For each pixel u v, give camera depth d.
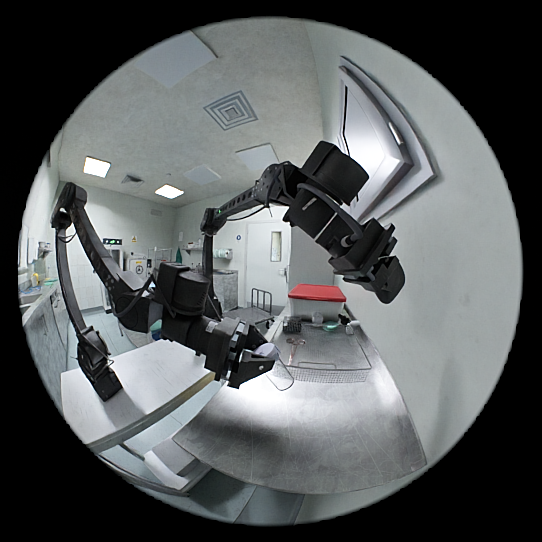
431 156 0.070
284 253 2.988
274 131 1.342
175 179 2.302
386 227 0.118
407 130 0.085
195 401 0.799
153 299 0.151
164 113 0.658
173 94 0.442
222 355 0.140
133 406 0.135
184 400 0.262
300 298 0.602
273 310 3.130
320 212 0.147
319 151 0.127
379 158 0.230
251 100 0.795
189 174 2.188
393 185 0.209
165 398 0.216
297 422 0.146
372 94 0.101
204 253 0.583
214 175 2.386
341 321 0.548
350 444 0.080
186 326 0.165
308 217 0.155
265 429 0.134
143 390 0.205
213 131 1.246
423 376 0.091
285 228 2.950
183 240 3.925
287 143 1.582
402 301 0.217
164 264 0.153
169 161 1.658
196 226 3.722
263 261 3.141
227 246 3.406
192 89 0.476
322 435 0.112
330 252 0.168
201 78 0.367
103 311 1.735
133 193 2.279
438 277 0.114
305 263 1.418
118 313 0.125
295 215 0.164
